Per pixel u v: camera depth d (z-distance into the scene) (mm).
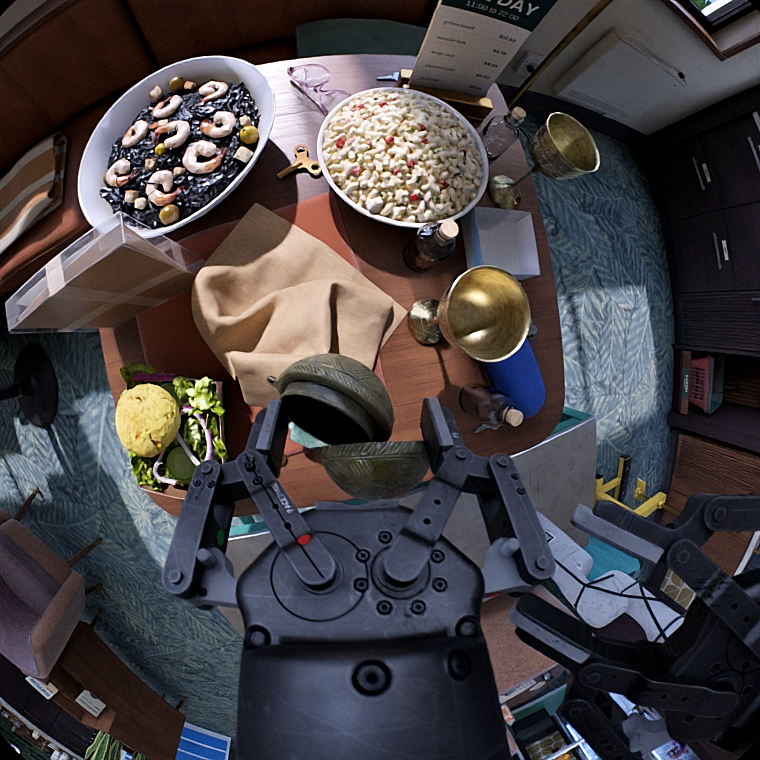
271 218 291
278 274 298
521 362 321
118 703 633
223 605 75
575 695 56
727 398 1226
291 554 78
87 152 176
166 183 217
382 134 231
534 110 1017
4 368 760
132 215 224
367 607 72
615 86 645
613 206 1178
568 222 1141
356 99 239
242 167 250
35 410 816
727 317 937
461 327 249
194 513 91
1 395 597
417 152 240
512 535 94
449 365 349
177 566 73
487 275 210
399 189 255
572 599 399
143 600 1044
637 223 1221
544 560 81
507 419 265
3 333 737
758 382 959
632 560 910
